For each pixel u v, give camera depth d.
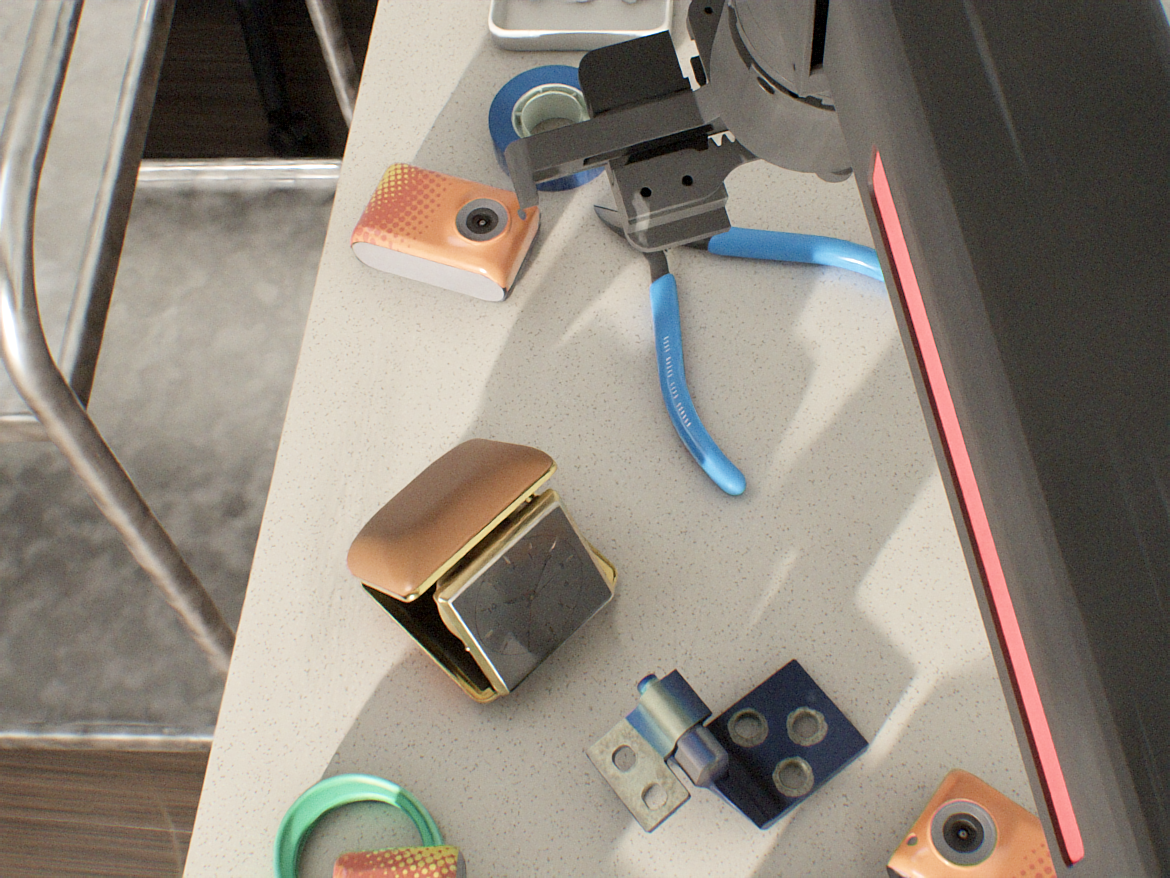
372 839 0.689
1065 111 0.303
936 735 0.692
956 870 0.637
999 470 0.283
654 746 0.667
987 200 0.297
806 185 0.828
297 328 1.594
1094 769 0.263
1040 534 0.276
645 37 0.539
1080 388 0.284
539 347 0.795
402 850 0.650
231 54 2.082
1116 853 0.259
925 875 0.640
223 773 0.707
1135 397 0.282
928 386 0.320
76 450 0.960
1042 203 0.297
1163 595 0.270
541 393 0.783
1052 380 0.284
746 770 0.684
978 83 0.306
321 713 0.716
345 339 0.805
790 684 0.700
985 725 0.692
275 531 0.759
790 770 0.689
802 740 0.688
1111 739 0.263
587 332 0.797
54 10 0.935
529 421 0.777
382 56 0.888
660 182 0.516
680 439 0.766
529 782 0.695
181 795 1.633
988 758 0.685
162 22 1.109
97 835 1.620
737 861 0.673
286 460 0.776
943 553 0.730
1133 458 0.279
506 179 0.844
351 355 0.801
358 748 0.708
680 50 0.875
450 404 0.784
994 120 0.303
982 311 0.290
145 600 1.470
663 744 0.666
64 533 1.508
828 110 0.454
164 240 1.655
